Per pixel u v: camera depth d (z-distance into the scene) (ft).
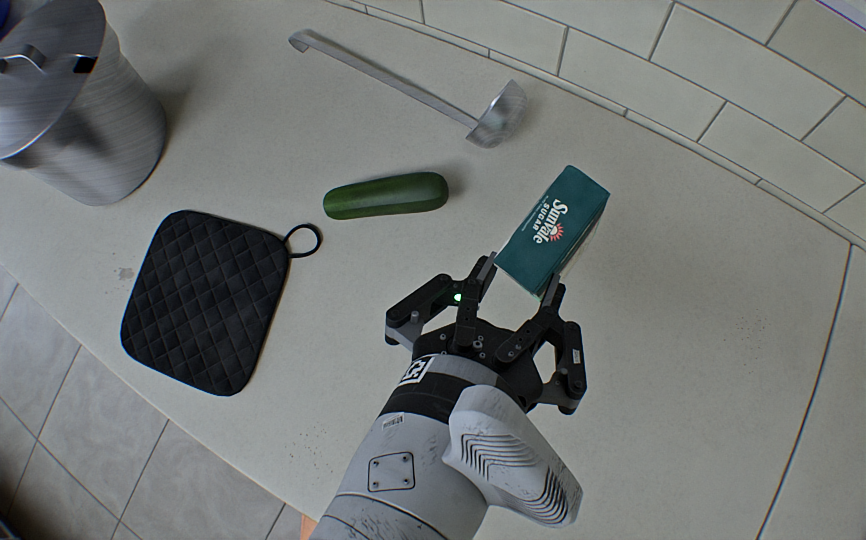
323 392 1.888
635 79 1.931
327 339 1.944
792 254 1.957
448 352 1.039
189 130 2.247
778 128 1.710
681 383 1.838
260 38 2.383
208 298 1.974
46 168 1.703
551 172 2.100
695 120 1.945
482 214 2.060
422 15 2.237
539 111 2.185
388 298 1.980
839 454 1.706
